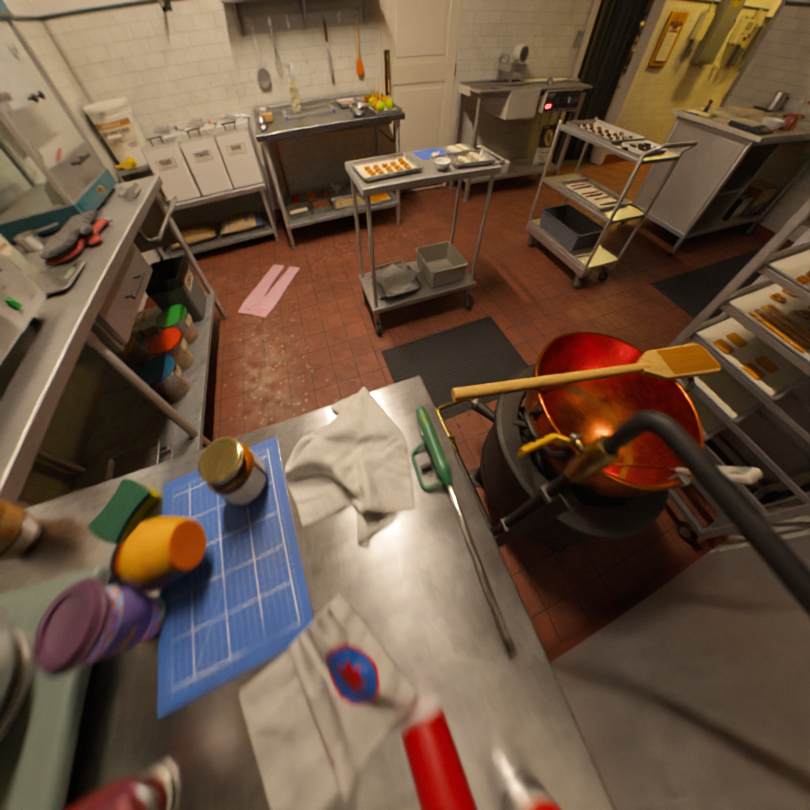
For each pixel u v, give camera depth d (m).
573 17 2.480
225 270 2.466
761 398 0.807
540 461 1.073
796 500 0.997
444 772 0.241
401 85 2.489
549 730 0.291
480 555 0.397
